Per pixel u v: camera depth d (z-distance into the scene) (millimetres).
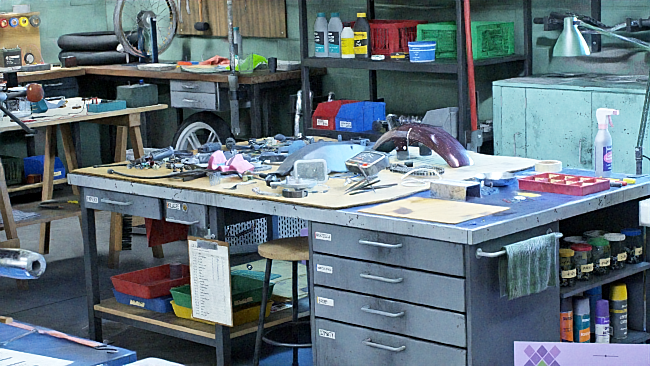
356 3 8378
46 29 9672
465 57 7030
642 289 5229
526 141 6881
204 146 6085
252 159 5717
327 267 4862
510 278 4469
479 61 7147
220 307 5262
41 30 9643
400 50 7696
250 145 6299
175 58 9572
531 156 6865
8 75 7194
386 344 4725
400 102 8256
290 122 8905
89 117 7049
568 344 4080
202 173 5491
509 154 6954
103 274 7208
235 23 9090
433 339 4578
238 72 8494
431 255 4532
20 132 9597
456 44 7699
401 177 5282
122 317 5744
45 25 9663
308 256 5078
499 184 5075
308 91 7805
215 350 5794
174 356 5732
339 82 8566
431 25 7422
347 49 7607
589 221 5345
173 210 5386
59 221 8646
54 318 6389
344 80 8535
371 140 7499
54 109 7366
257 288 5536
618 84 6615
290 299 5794
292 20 8760
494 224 4467
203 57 9376
